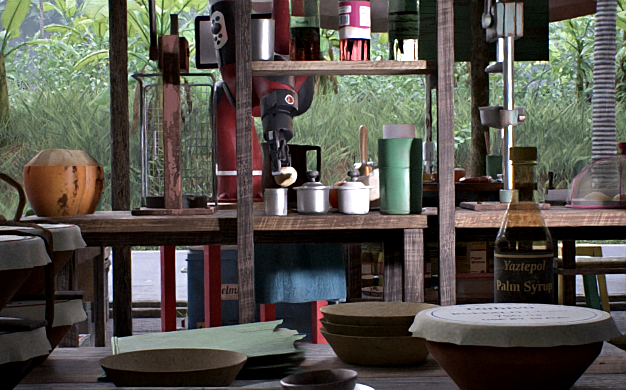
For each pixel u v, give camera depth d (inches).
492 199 203.15
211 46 140.89
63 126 640.51
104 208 618.72
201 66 141.18
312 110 660.02
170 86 113.96
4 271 40.95
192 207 116.92
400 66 106.65
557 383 42.51
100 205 202.67
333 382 39.93
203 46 141.07
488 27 118.55
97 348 57.35
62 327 51.08
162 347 54.01
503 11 117.01
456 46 205.01
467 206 120.58
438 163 105.85
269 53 108.64
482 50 201.85
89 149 637.70
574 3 287.73
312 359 53.26
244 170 105.21
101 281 203.71
